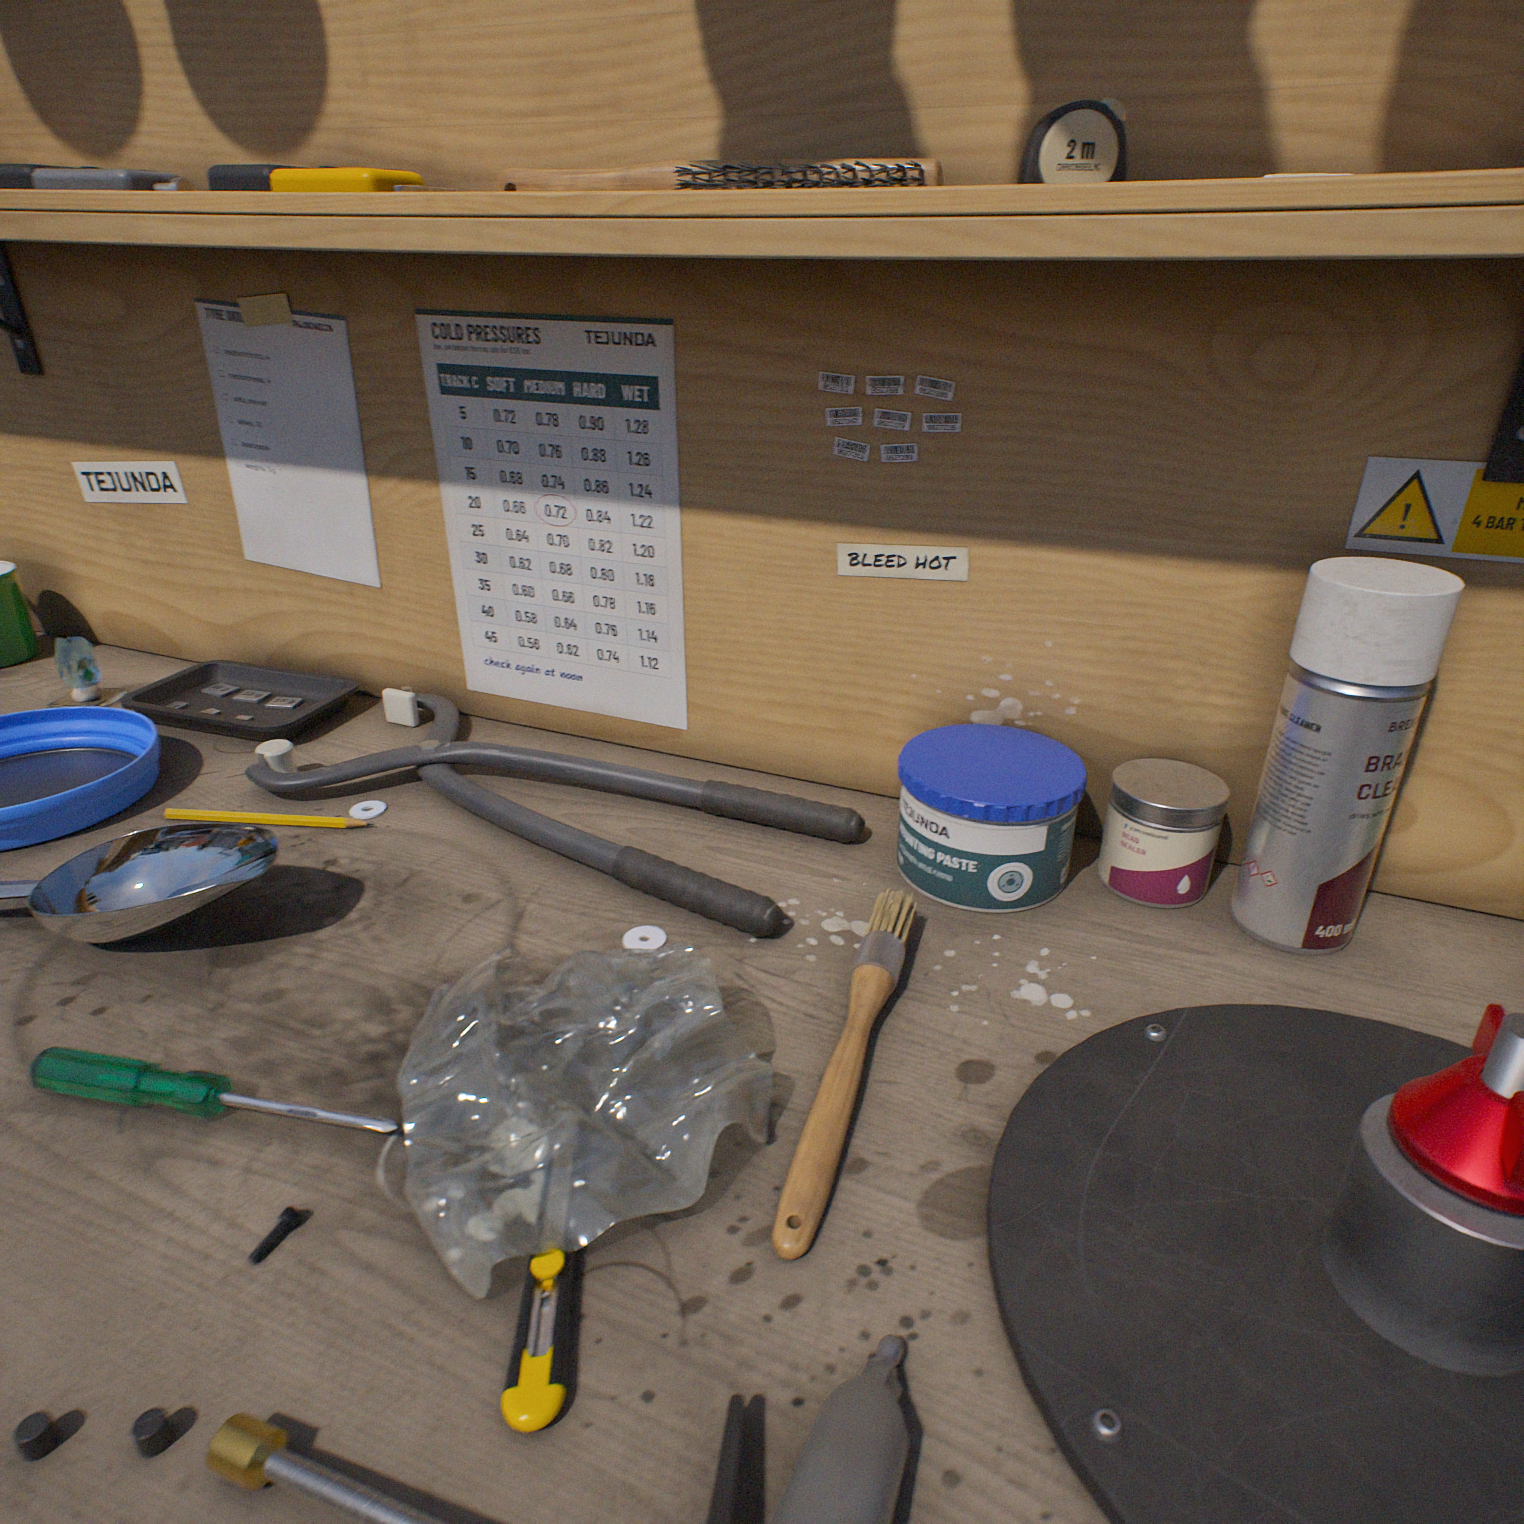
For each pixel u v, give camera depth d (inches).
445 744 31.57
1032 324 24.02
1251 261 21.96
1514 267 20.43
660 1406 14.78
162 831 25.63
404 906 25.69
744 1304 16.15
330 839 28.54
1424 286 21.05
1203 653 25.53
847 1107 19.15
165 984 23.04
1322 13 20.01
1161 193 17.78
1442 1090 14.67
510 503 31.59
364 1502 13.09
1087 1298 15.85
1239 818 26.86
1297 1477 13.67
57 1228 17.46
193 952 24.06
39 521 40.32
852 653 29.20
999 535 26.27
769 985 22.98
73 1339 15.75
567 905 25.73
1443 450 22.02
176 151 31.12
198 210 25.50
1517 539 22.15
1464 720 23.94
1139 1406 14.43
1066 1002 22.41
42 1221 17.59
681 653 31.40
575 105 26.04
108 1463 14.20
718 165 22.81
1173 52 21.08
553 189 24.27
